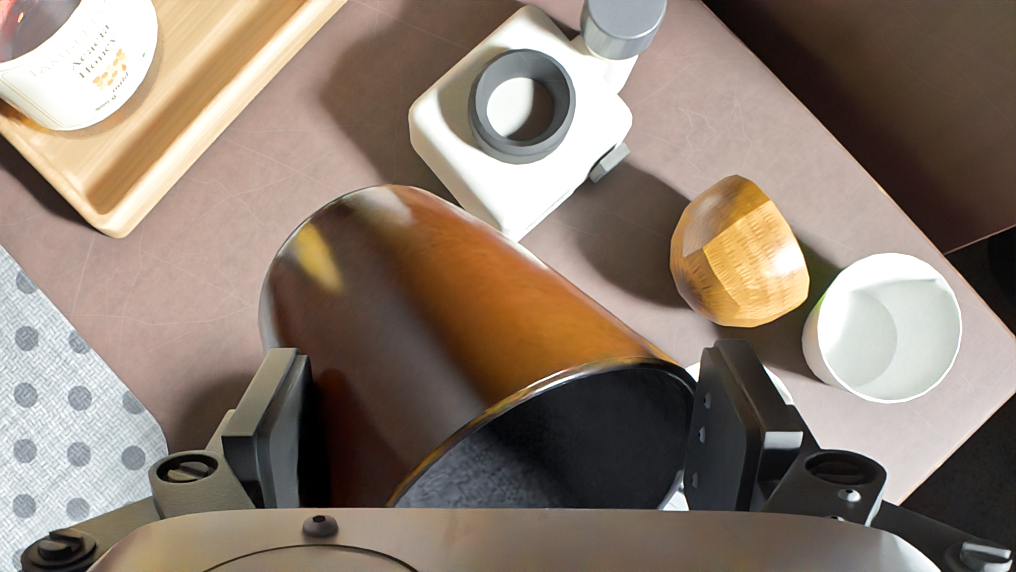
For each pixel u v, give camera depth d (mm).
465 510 109
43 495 399
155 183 363
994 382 362
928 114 336
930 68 317
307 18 349
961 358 362
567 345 152
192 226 382
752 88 357
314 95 371
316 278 184
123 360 391
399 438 154
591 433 210
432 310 163
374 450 158
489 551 98
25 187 386
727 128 359
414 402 154
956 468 1199
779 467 132
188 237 382
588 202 368
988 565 110
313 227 193
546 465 219
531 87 326
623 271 370
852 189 358
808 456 128
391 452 154
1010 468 1192
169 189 381
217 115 358
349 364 168
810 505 117
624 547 97
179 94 371
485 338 155
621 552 96
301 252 191
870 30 326
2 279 389
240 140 376
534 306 160
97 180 378
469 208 356
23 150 362
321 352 175
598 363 149
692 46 357
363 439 160
